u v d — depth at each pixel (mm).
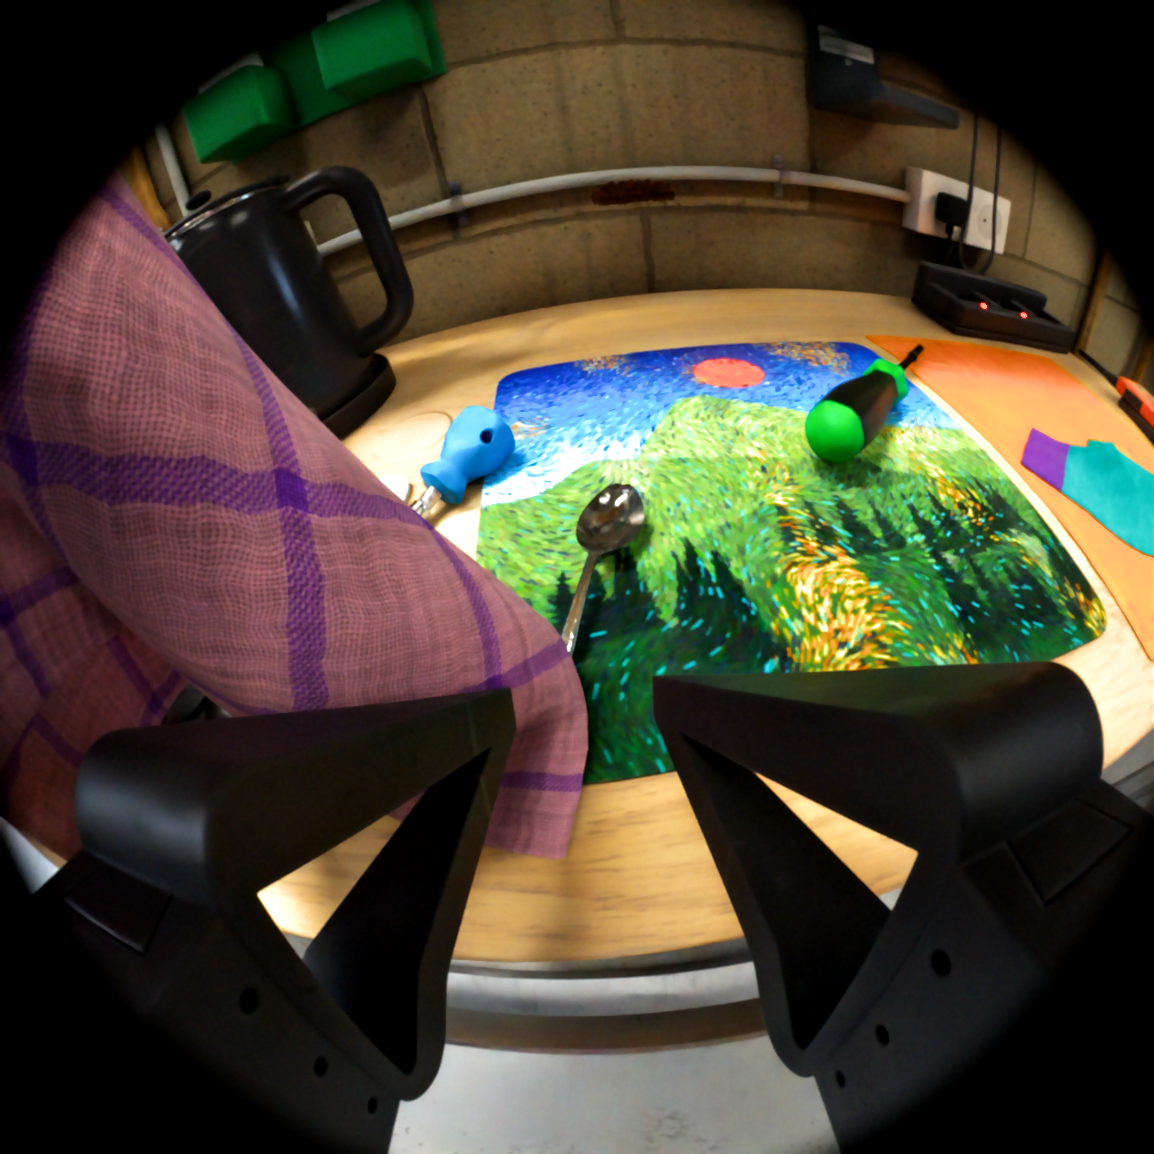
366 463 286
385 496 85
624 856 123
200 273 191
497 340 399
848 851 110
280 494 56
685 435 245
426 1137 58
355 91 205
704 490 214
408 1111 64
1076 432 221
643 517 192
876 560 173
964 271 335
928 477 201
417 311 440
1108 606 132
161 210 242
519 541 209
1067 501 178
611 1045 81
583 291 445
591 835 129
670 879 116
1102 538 155
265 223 201
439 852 57
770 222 377
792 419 245
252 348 243
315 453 66
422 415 317
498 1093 70
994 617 144
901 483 200
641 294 444
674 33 208
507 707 91
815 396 260
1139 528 146
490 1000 523
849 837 113
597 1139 59
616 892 116
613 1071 73
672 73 247
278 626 58
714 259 417
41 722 55
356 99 228
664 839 125
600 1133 60
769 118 278
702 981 511
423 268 402
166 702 116
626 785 137
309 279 252
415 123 272
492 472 247
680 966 581
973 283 336
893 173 301
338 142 268
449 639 89
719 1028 85
